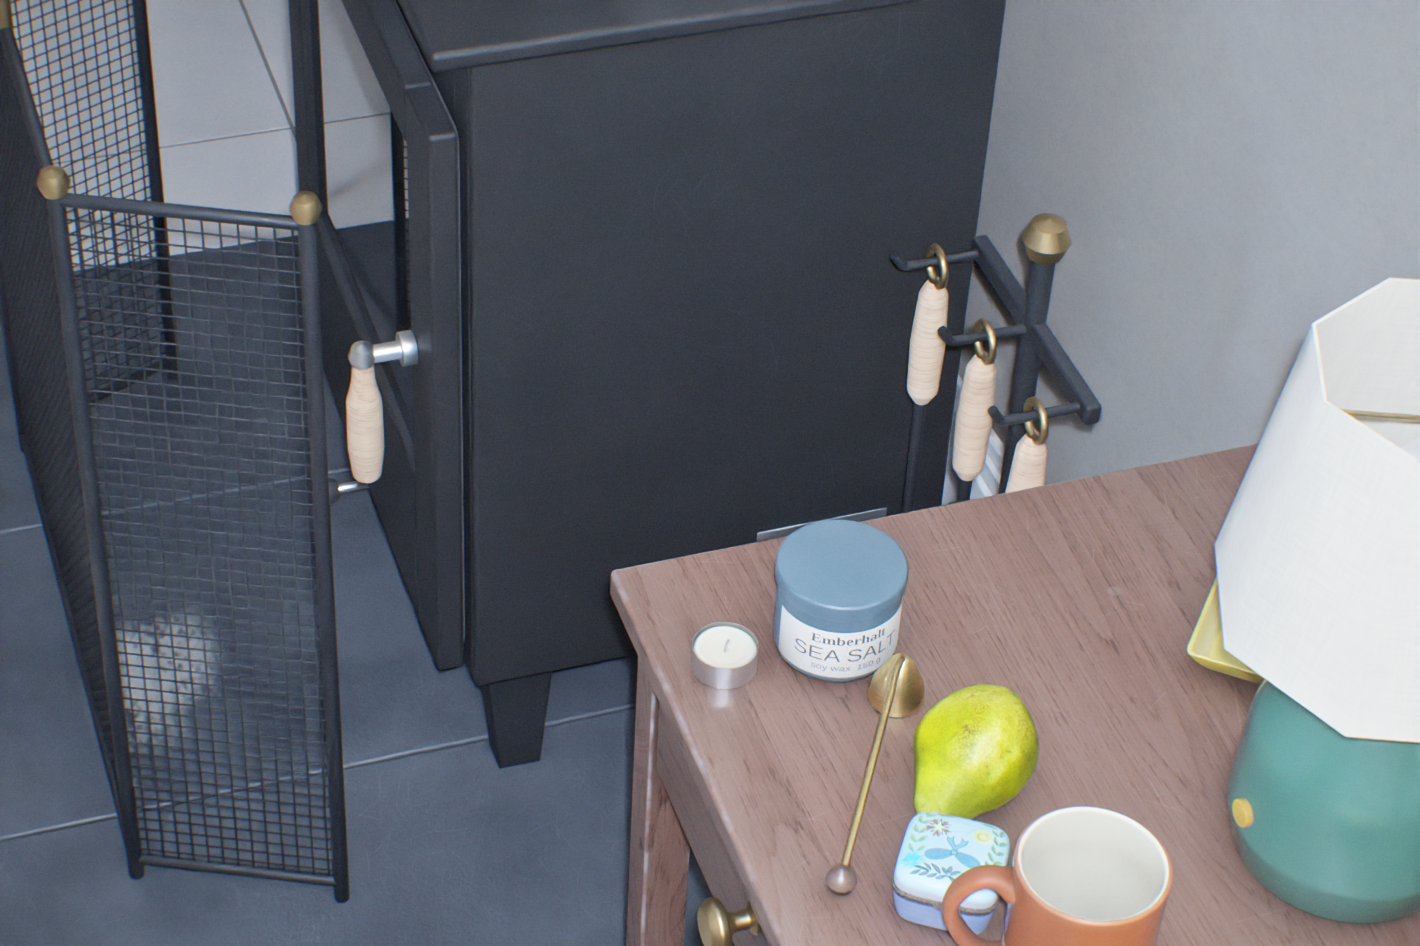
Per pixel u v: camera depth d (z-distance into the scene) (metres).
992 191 2.543
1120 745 1.742
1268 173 2.062
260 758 2.281
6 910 2.351
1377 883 1.614
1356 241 1.962
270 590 2.639
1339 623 1.484
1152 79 2.209
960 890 1.552
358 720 2.525
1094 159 2.333
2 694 2.528
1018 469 2.015
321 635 2.183
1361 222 1.952
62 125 3.168
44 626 2.592
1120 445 2.384
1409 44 1.855
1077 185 2.373
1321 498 1.469
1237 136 2.096
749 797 1.698
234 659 2.573
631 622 1.807
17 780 2.455
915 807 1.675
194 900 2.368
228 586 2.641
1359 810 1.587
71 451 2.226
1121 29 2.244
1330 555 1.475
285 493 2.737
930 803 1.666
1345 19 1.924
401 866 2.405
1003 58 2.469
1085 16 2.301
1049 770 1.725
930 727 1.683
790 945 1.617
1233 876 1.670
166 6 3.351
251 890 2.378
